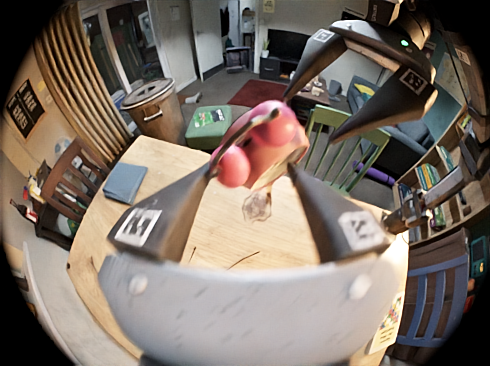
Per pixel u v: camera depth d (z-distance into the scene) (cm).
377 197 123.8
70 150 38.2
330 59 10.8
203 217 39.2
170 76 207.1
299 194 9.8
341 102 228.1
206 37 197.2
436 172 70.8
